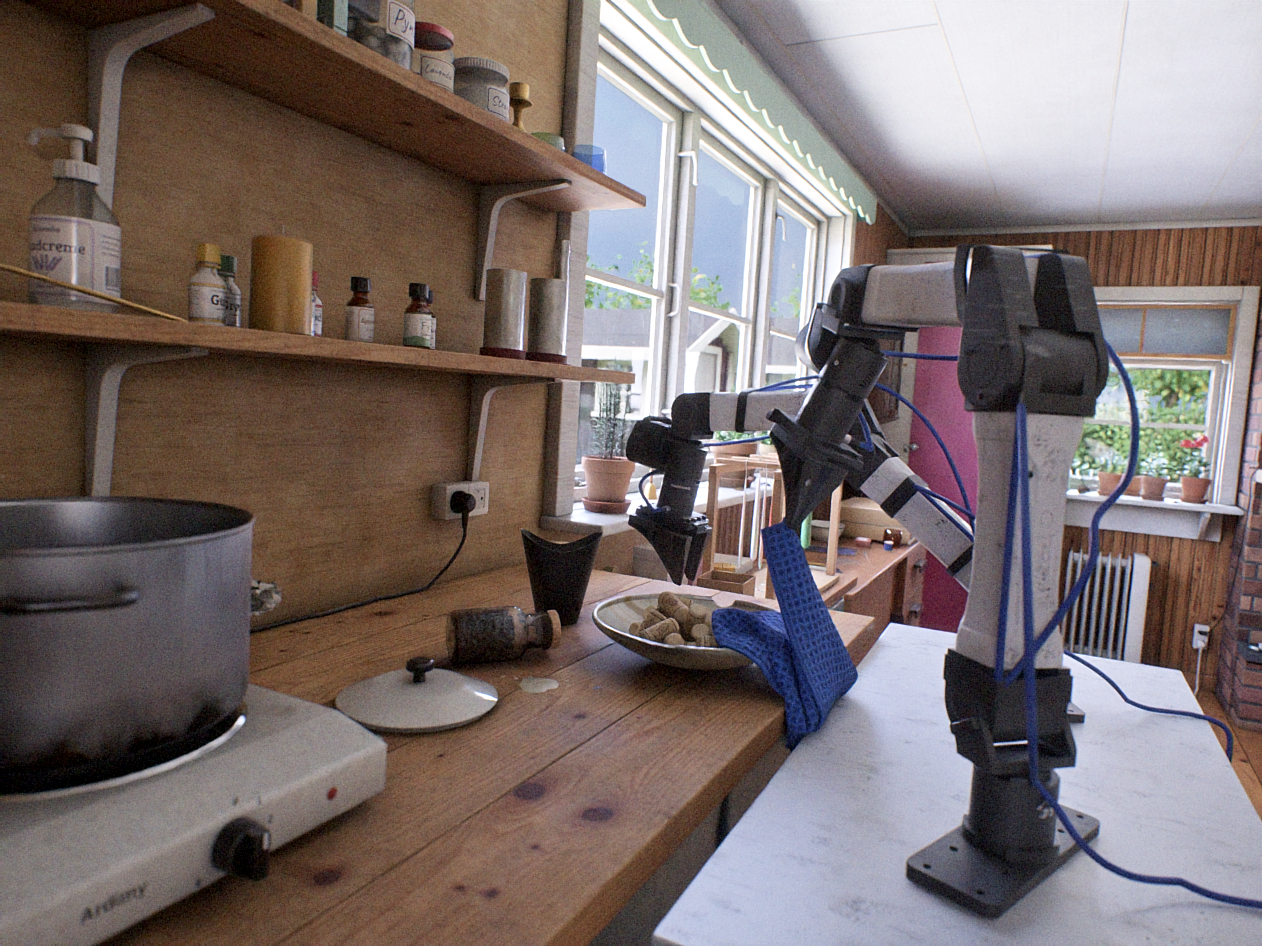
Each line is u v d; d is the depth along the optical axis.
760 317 2.796
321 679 0.865
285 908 0.490
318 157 1.062
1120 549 4.077
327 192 1.079
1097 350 0.635
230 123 0.951
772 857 0.630
